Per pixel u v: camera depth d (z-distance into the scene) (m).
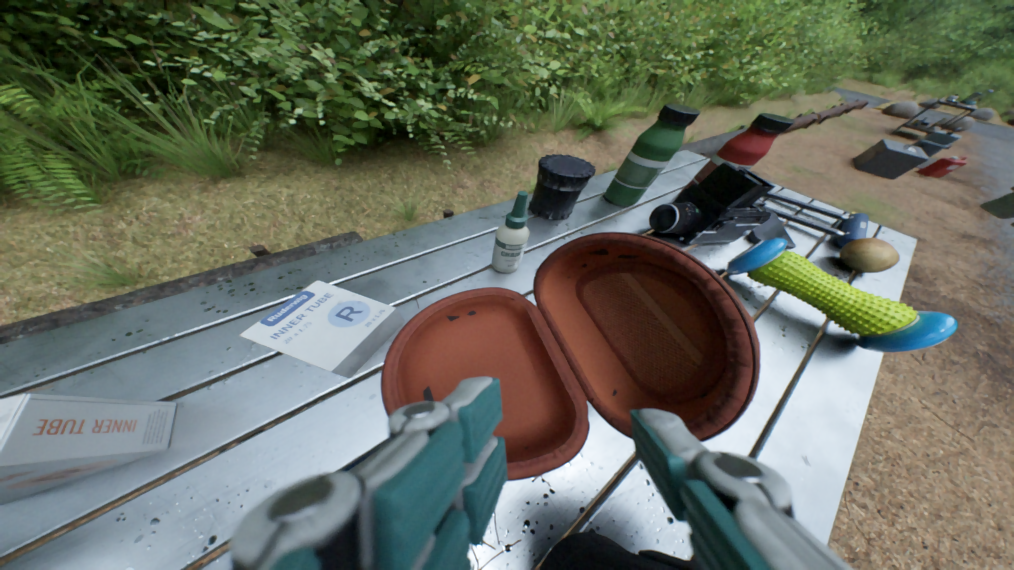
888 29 10.461
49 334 0.249
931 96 8.677
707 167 0.523
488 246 0.407
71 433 0.158
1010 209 0.200
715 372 0.175
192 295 0.293
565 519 0.205
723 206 0.406
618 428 0.192
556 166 0.401
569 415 0.226
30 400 0.148
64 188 0.853
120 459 0.183
